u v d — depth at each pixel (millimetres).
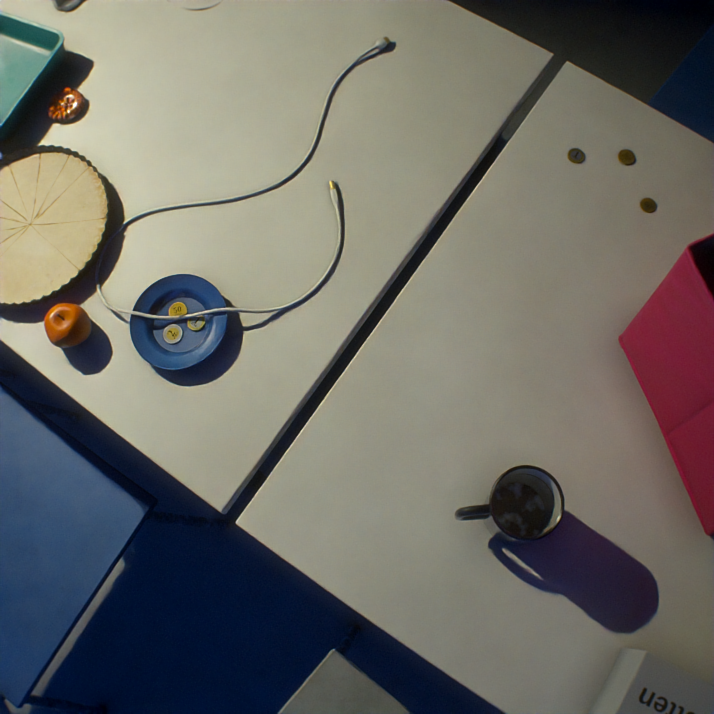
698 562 912
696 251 758
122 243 1086
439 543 940
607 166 1079
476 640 902
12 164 1125
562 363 997
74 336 1008
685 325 797
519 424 977
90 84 1176
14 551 1243
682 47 2003
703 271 822
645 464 952
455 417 985
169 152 1126
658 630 891
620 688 806
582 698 874
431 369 1005
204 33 1191
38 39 1191
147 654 1619
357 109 1129
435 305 1031
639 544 923
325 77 1150
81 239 1078
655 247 1038
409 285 1041
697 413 848
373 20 1178
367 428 987
